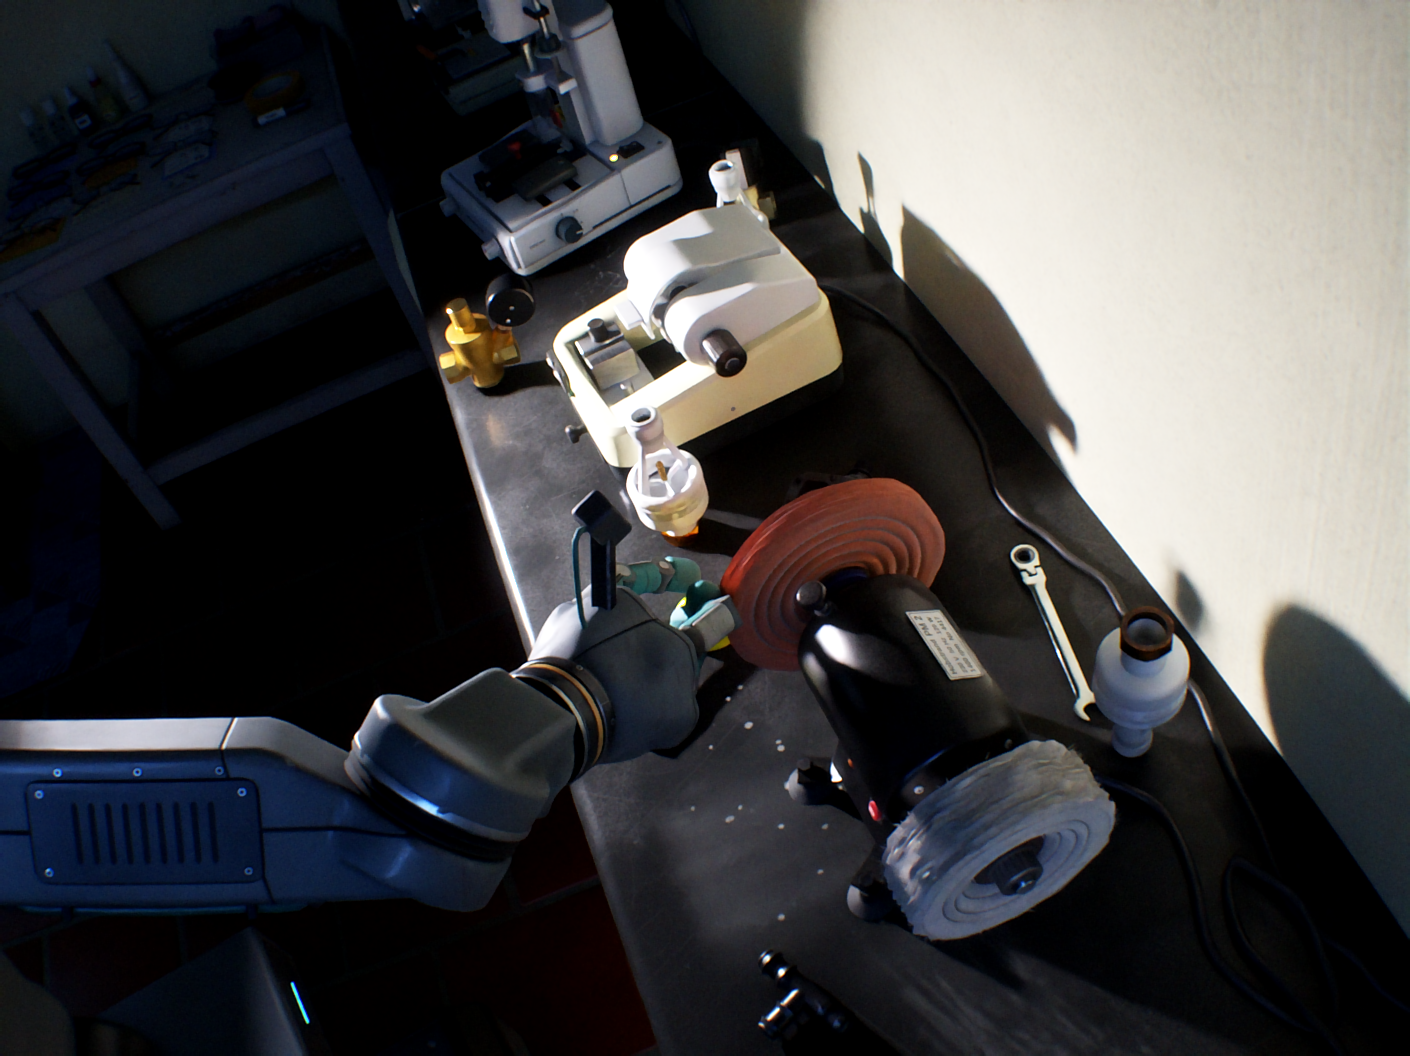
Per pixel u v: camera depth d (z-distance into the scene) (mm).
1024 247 794
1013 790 548
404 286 2155
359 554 2156
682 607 703
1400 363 455
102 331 2528
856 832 739
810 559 692
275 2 2200
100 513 2411
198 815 446
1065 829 566
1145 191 608
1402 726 549
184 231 1930
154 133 2085
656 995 695
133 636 2143
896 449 948
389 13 1793
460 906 470
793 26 1068
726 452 986
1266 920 636
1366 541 530
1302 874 648
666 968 705
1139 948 646
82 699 2063
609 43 1149
